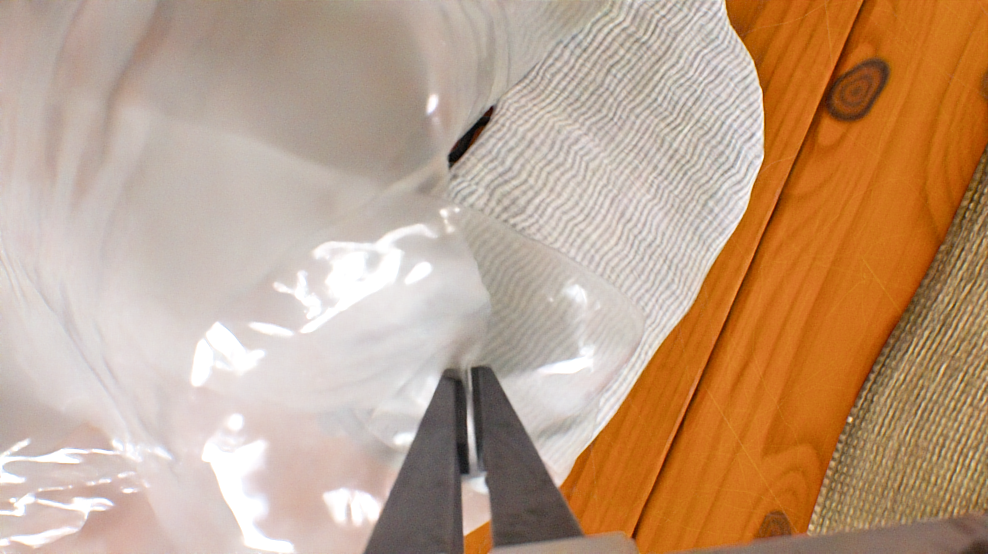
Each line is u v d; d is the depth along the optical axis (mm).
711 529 214
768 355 212
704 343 211
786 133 209
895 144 210
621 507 213
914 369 209
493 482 103
